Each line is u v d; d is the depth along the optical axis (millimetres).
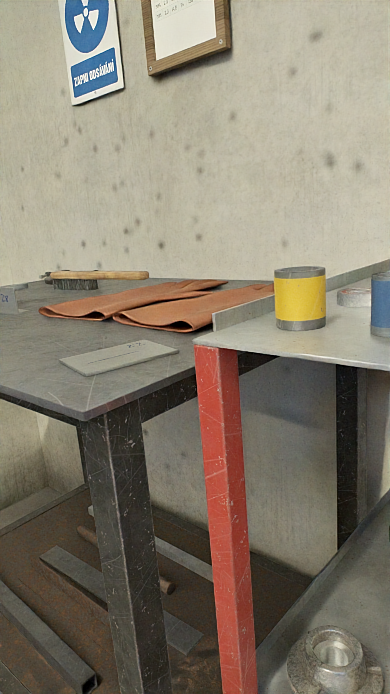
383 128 779
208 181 1031
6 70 1409
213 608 967
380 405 896
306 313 368
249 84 914
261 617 936
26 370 475
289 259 948
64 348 550
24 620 938
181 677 827
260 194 956
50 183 1400
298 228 919
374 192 812
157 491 1418
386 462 916
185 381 490
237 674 441
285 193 920
